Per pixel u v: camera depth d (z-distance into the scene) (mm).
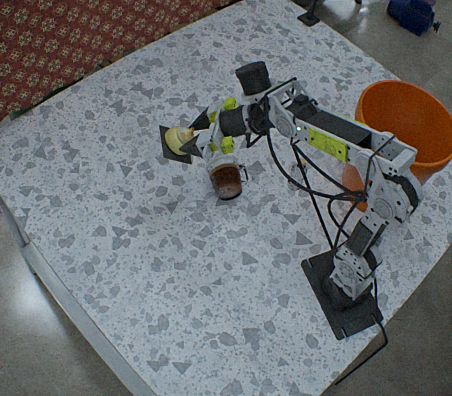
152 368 1030
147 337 1067
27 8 1139
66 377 1694
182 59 1546
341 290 1093
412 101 1224
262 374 1048
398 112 1262
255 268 1187
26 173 1261
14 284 1864
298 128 930
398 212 839
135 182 1281
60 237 1174
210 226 1236
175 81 1490
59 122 1363
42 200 1223
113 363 1526
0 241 1956
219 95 1476
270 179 1330
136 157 1324
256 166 1348
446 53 2984
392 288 1191
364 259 1014
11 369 1676
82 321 1589
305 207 1294
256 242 1225
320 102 1506
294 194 1312
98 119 1382
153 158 1328
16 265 1909
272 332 1104
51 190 1242
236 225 1245
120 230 1203
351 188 1274
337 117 917
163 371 1029
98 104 1412
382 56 2856
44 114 1374
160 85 1475
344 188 900
